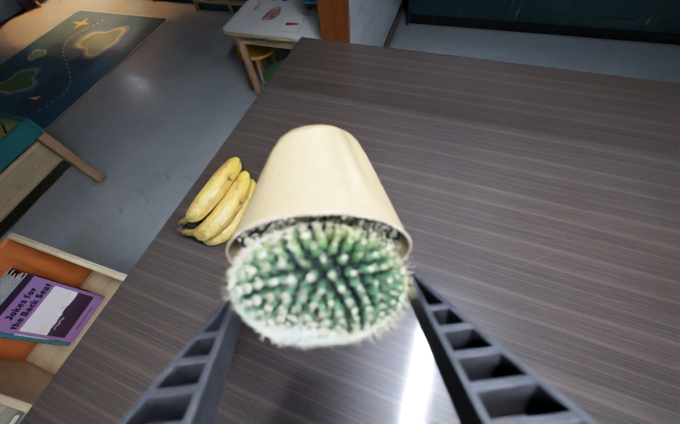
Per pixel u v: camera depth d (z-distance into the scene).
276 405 0.393
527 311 0.426
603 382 0.375
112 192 1.692
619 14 1.861
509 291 0.442
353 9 1.234
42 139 1.417
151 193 1.662
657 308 0.413
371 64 0.763
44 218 1.636
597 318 0.413
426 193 0.545
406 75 0.728
